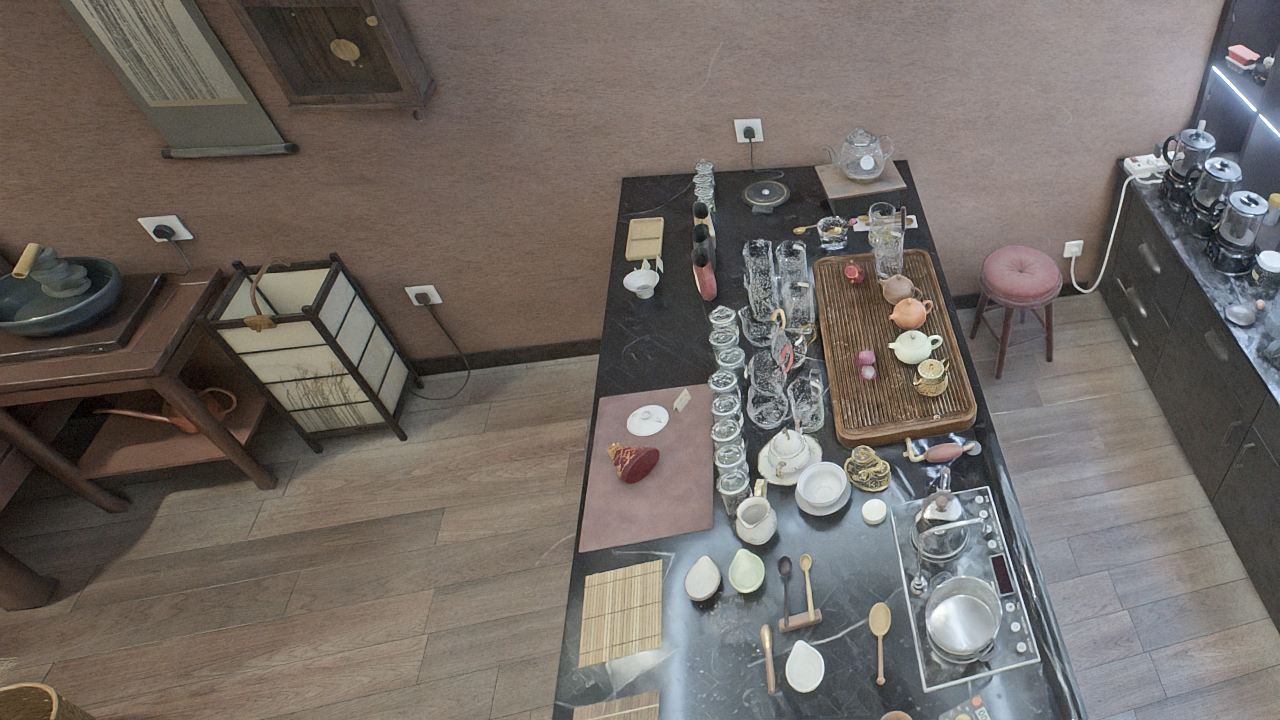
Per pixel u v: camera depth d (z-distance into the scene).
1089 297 3.735
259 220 2.363
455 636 2.269
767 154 2.728
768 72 2.524
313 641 2.213
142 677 2.096
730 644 1.550
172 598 2.249
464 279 2.708
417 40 2.158
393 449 2.686
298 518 2.467
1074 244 3.490
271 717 2.067
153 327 2.197
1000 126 2.942
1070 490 2.910
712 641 1.550
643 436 1.876
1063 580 2.641
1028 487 2.896
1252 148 2.849
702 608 1.596
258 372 2.370
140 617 2.202
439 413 2.814
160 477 2.509
